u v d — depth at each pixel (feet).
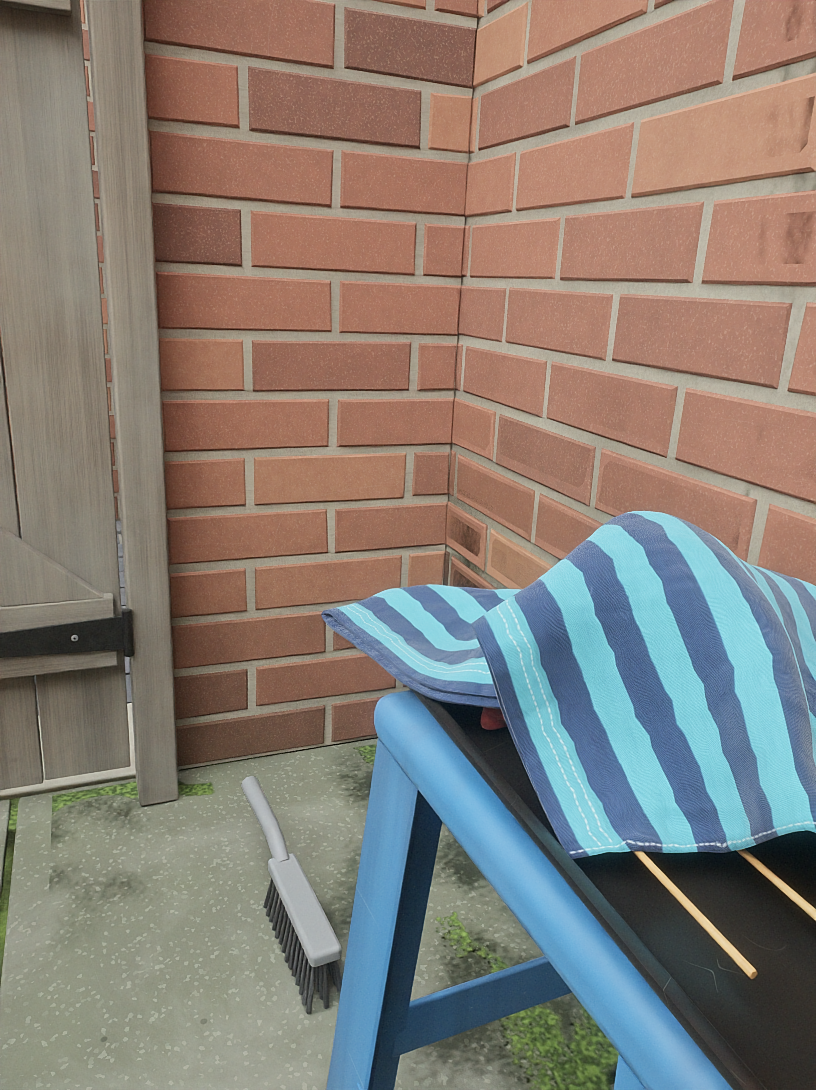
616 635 1.156
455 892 3.175
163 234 3.177
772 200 2.036
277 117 3.199
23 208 2.850
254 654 3.823
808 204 1.940
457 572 3.917
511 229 3.226
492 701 1.328
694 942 0.980
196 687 3.768
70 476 3.155
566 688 1.163
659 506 2.510
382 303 3.560
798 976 0.940
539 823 1.095
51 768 3.464
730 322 2.191
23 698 3.337
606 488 2.757
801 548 2.023
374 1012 1.615
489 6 3.272
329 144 3.305
